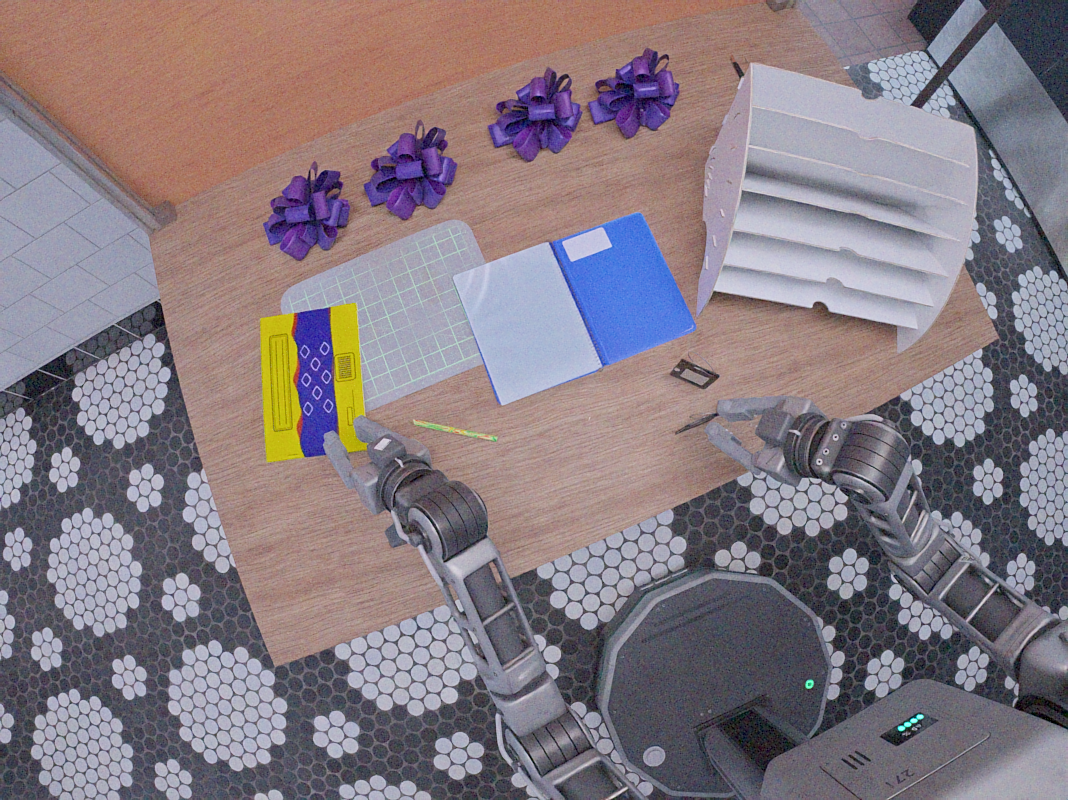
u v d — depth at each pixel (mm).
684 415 897
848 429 622
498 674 679
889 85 1883
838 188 915
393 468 708
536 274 925
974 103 1807
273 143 947
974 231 1778
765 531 1610
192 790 1469
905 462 580
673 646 1310
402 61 899
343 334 913
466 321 921
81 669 1530
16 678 1519
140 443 1660
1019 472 1628
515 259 930
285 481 881
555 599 1583
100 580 1583
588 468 884
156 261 948
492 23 892
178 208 966
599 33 1006
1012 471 1629
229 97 805
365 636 1565
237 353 917
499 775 1494
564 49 1016
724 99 997
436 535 640
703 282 898
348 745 1508
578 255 938
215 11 650
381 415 899
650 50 903
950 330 920
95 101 677
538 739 687
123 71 659
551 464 885
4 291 1199
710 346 915
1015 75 1593
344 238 950
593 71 1006
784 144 822
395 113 992
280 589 852
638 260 938
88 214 1150
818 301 868
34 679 1520
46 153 939
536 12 902
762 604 1324
